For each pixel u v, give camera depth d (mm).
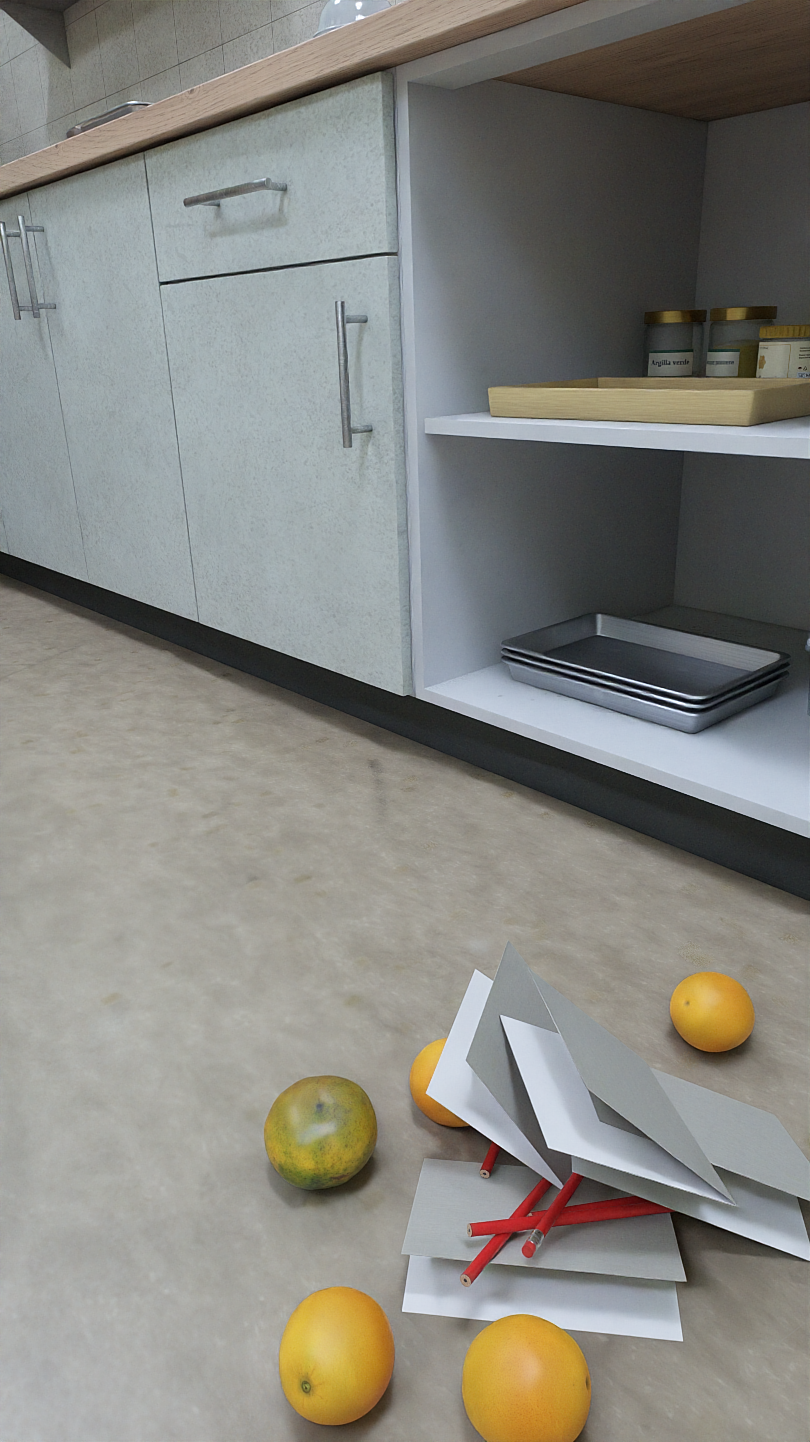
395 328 1143
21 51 2887
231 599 1588
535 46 932
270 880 1079
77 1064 811
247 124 1231
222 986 903
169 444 1603
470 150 1123
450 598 1294
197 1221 662
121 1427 537
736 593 1565
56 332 1807
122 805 1268
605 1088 569
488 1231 588
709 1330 578
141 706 1616
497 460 1285
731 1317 585
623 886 1042
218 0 2156
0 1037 847
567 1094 622
